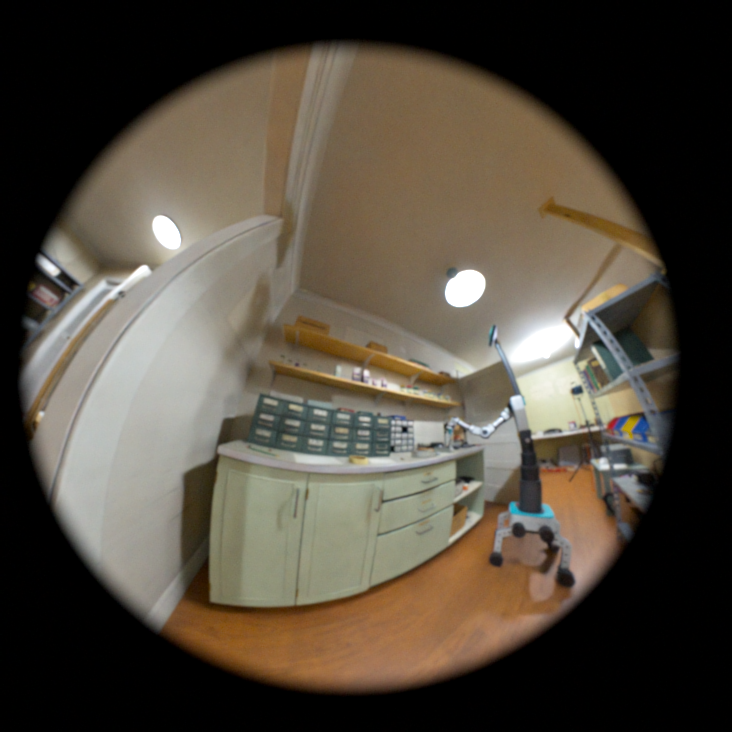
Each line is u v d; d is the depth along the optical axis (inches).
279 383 39.26
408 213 24.48
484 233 21.92
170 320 8.26
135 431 5.07
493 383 57.50
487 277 33.73
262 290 29.29
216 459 21.19
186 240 25.00
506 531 11.64
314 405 31.09
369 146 10.85
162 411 8.85
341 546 13.50
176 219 16.77
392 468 22.26
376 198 22.32
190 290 9.61
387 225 28.83
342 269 44.70
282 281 39.74
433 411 58.56
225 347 21.71
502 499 30.84
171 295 7.42
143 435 5.92
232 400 28.41
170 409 10.15
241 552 8.16
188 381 13.35
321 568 10.47
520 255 21.50
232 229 13.00
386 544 15.33
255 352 37.66
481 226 20.64
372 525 16.76
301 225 29.65
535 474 14.56
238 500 12.19
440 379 59.86
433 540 17.47
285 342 45.15
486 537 17.23
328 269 45.02
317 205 24.81
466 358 84.87
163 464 7.83
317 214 27.23
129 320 4.13
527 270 23.98
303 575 9.00
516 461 33.58
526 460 18.18
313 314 54.53
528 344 54.70
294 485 16.36
